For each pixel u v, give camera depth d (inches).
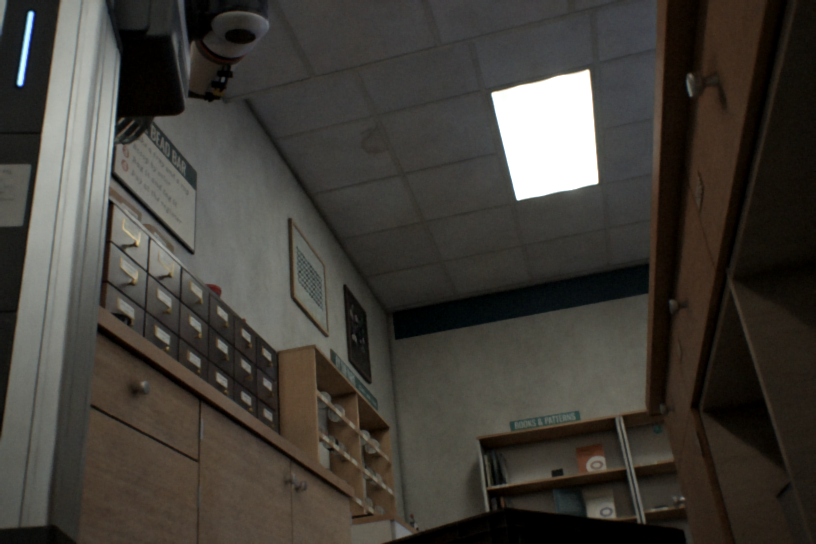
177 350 101.98
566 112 188.44
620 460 234.29
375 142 191.68
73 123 35.86
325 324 198.62
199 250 136.91
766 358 46.04
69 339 31.23
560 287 262.08
